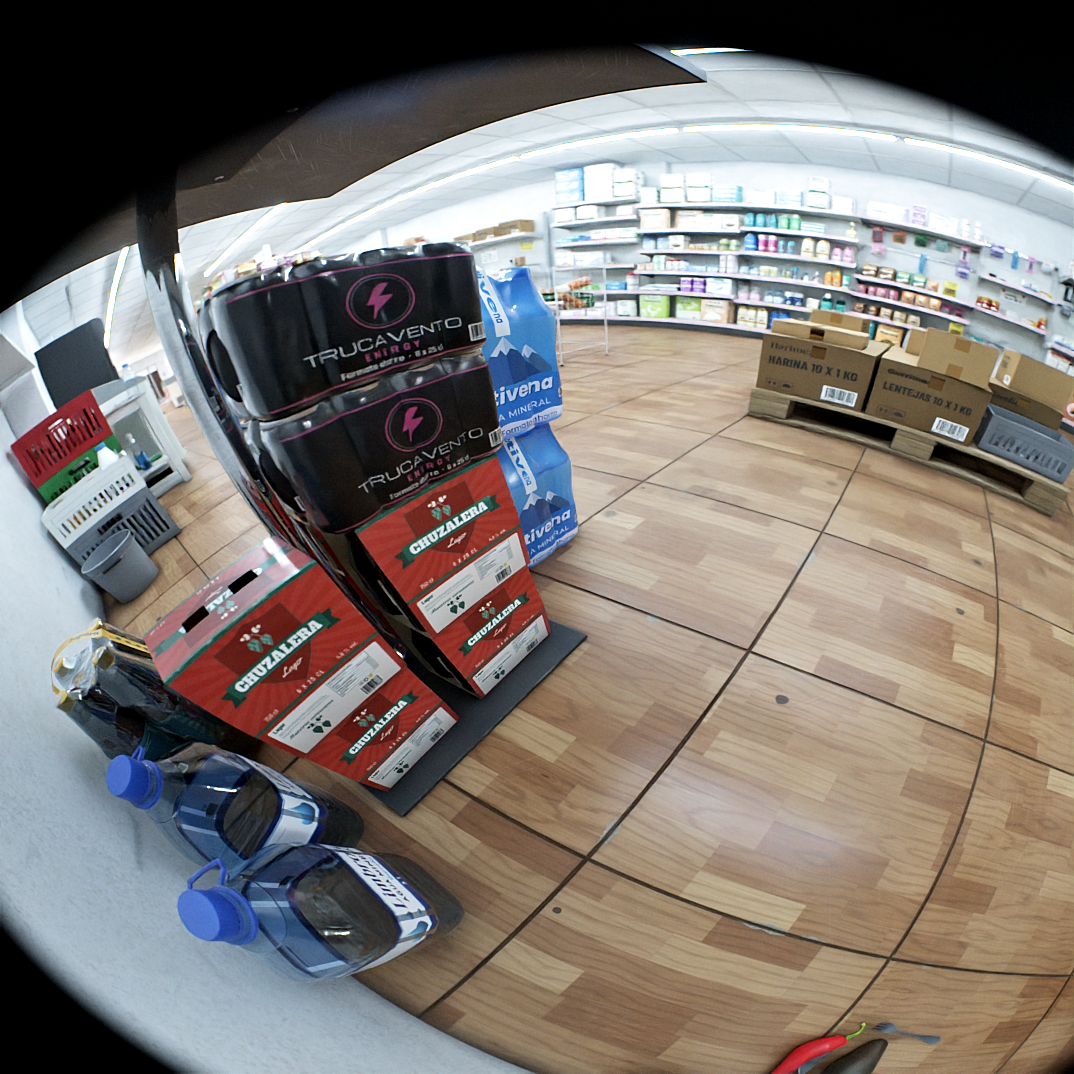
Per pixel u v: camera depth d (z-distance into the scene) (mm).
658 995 324
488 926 396
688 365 2096
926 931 346
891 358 1017
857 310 2437
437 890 429
